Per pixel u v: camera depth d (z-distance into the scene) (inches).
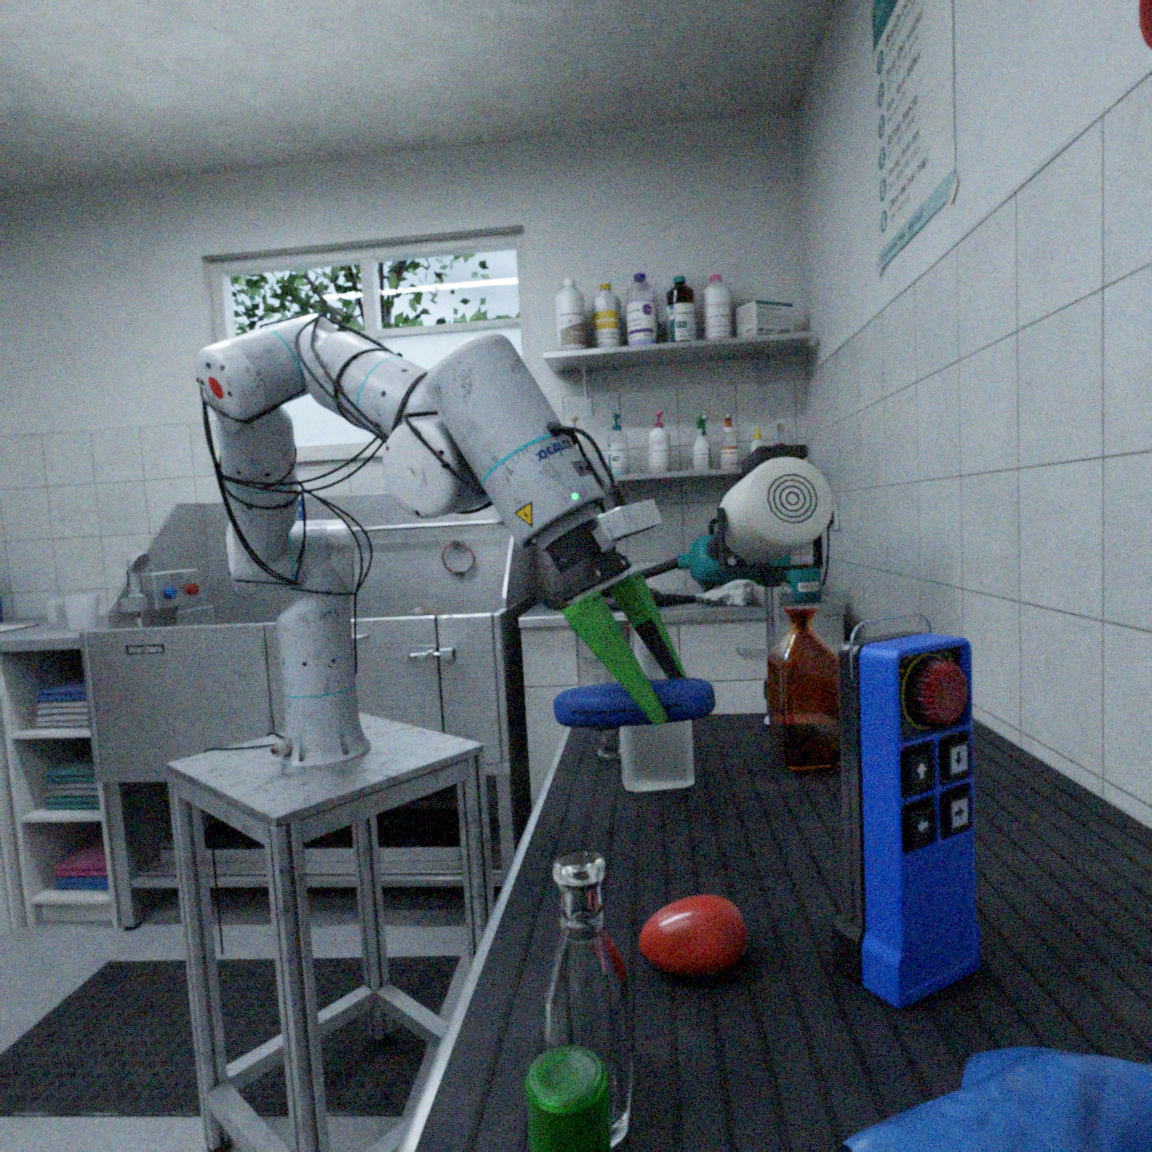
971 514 48.32
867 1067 15.47
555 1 71.79
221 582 104.98
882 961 17.36
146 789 91.53
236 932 83.40
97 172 99.70
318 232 100.90
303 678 48.71
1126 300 31.94
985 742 35.74
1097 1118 10.77
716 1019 17.19
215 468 38.45
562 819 29.23
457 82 83.98
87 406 106.26
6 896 85.80
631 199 96.48
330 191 100.28
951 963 17.99
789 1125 14.15
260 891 92.77
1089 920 20.39
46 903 86.52
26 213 104.79
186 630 80.04
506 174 97.79
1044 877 22.82
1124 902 21.19
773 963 19.24
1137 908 20.85
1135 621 32.36
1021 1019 16.68
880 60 61.83
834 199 78.43
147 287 103.92
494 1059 16.30
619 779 33.43
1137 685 32.43
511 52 79.18
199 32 73.39
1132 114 31.00
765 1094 14.94
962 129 47.37
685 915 18.54
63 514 107.79
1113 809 27.42
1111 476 33.55
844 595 81.35
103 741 82.10
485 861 52.01
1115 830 25.71
